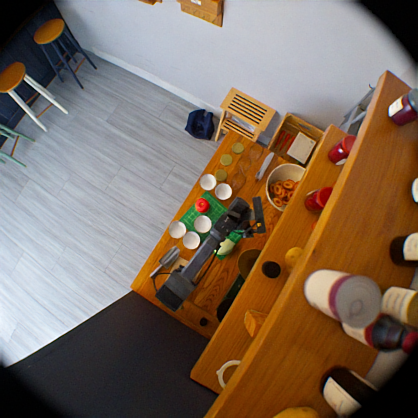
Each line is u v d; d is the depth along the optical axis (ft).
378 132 1.502
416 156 1.475
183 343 2.803
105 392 1.351
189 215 3.755
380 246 1.359
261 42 4.042
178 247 3.673
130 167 7.027
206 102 7.004
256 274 2.277
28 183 6.923
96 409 1.165
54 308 6.253
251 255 3.263
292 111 5.276
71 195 6.860
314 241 1.385
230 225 2.243
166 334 2.777
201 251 2.219
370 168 1.452
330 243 1.363
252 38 4.067
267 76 4.744
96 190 6.891
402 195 1.421
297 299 1.304
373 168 1.452
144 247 6.598
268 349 1.253
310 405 1.186
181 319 3.477
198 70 5.817
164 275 3.594
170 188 6.915
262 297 2.238
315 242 1.368
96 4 5.217
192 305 3.495
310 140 5.318
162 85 7.398
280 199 3.670
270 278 2.271
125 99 7.453
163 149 7.137
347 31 2.943
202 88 6.455
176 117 7.336
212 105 6.973
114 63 7.687
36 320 6.174
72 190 6.888
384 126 1.512
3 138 7.050
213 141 7.194
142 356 2.027
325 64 3.700
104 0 4.952
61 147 7.143
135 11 4.898
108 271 6.469
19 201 6.816
